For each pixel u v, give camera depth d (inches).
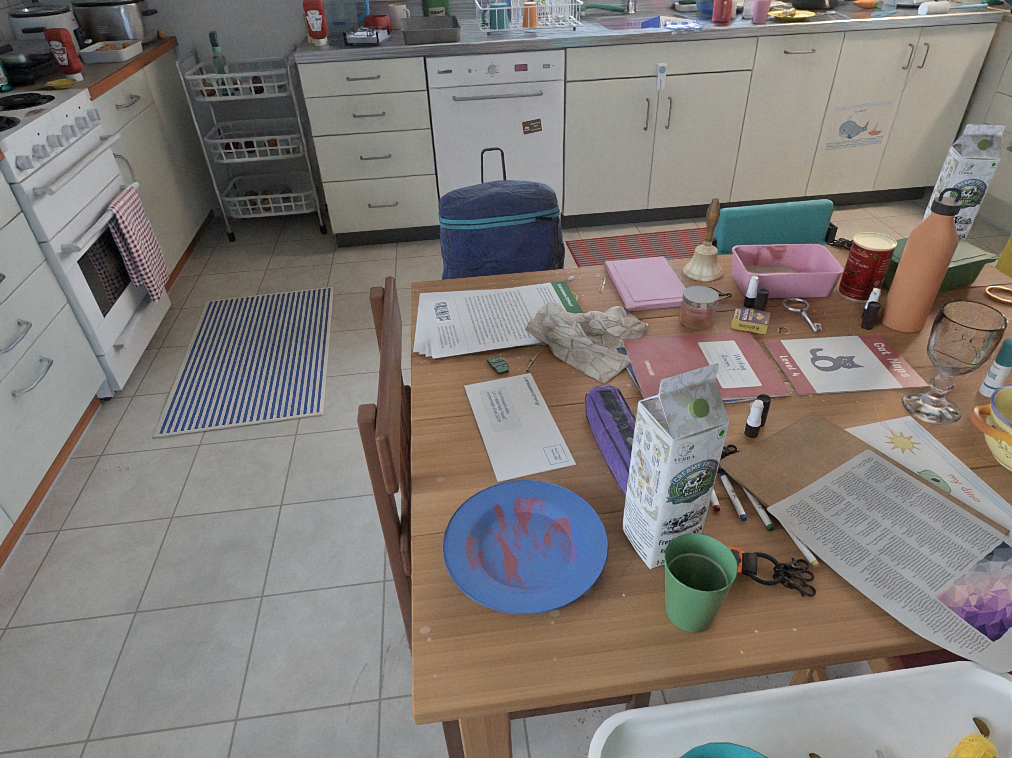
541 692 25.91
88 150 85.81
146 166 104.75
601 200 125.08
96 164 87.47
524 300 50.17
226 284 116.37
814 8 121.90
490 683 26.27
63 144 78.21
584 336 44.19
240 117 129.94
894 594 28.72
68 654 59.75
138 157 102.26
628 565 30.62
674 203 127.39
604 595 29.36
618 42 108.26
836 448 36.18
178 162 117.89
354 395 89.39
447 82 108.89
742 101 117.23
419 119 111.98
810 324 46.07
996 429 33.28
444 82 108.83
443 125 113.05
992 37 119.40
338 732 53.44
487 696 25.85
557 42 107.07
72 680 57.74
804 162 125.76
